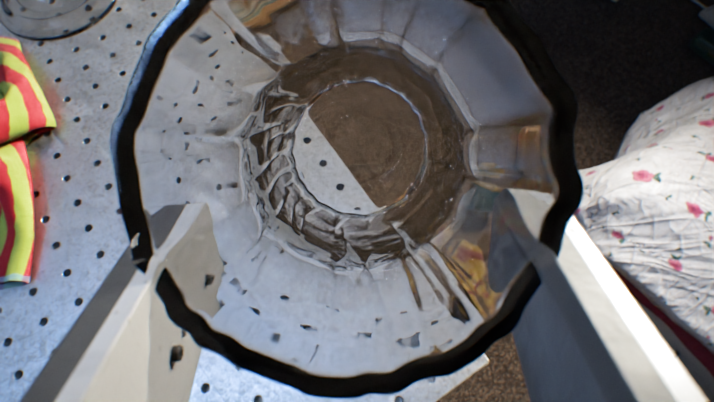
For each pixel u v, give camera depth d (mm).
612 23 1475
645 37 1450
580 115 1331
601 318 61
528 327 79
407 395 317
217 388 320
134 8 469
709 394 939
